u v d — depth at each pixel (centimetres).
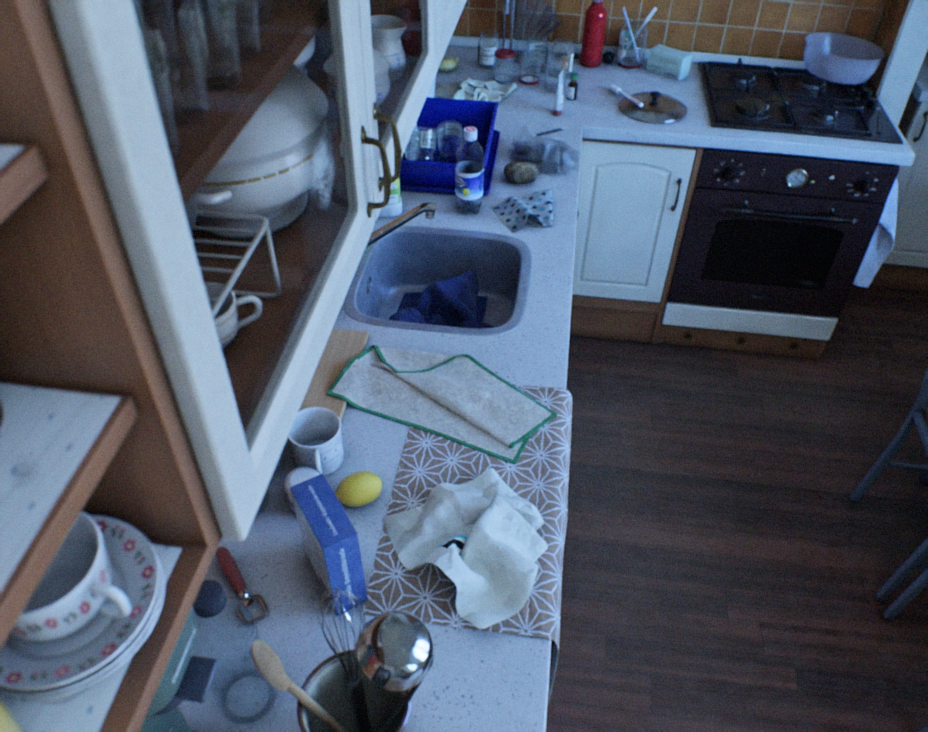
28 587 42.0
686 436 261.6
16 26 35.1
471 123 229.3
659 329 290.3
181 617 59.2
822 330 279.4
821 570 224.2
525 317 171.3
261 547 127.1
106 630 55.3
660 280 275.6
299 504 112.0
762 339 288.6
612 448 257.2
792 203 248.2
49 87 37.3
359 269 183.2
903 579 208.5
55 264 44.7
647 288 278.6
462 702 109.0
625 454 255.4
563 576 221.8
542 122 240.7
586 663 203.1
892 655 204.8
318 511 111.0
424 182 209.8
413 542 126.2
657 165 246.5
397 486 136.4
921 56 247.7
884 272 319.8
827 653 205.4
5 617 40.2
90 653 53.5
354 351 160.2
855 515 238.6
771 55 273.5
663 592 218.6
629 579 221.4
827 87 263.0
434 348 163.3
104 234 43.7
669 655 204.9
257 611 118.8
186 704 108.1
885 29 254.7
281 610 119.0
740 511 239.3
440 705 108.7
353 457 141.3
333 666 96.8
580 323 294.5
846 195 243.9
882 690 197.7
